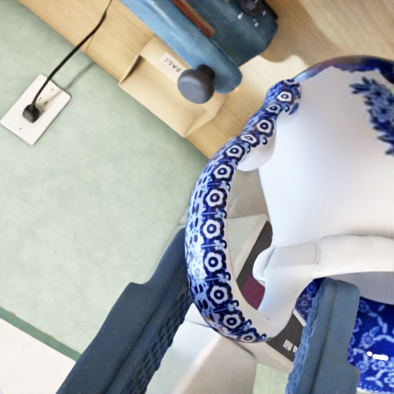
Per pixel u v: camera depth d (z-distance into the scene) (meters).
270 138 0.104
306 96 0.110
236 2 0.354
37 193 0.627
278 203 0.125
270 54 0.443
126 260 0.700
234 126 0.622
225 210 0.091
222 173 0.094
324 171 0.107
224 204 0.091
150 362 0.095
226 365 0.453
